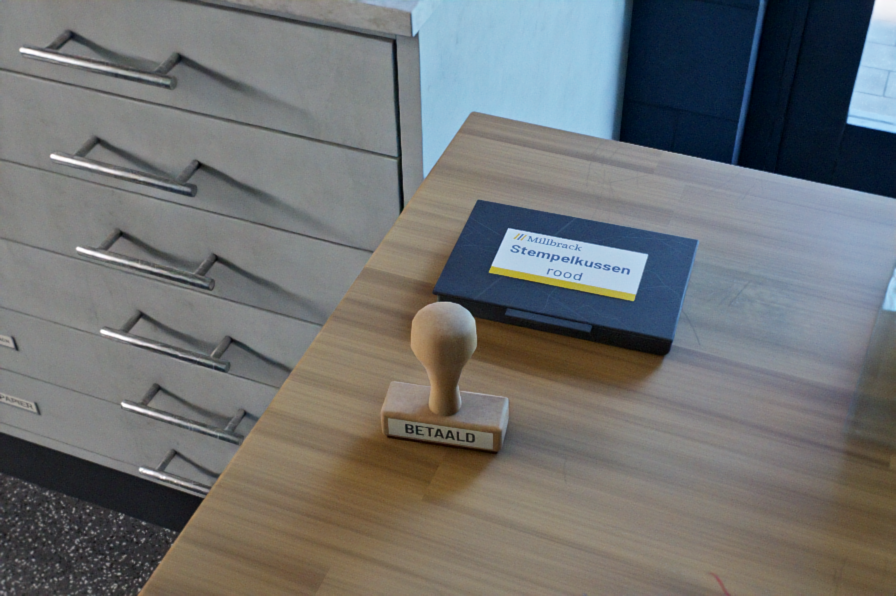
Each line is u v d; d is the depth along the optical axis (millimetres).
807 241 615
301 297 1185
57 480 1687
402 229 625
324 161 1058
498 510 490
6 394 1513
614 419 526
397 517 488
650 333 546
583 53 1472
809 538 478
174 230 1192
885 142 1807
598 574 467
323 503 494
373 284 594
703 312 576
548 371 548
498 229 602
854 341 561
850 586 462
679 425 523
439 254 610
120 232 1221
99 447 1511
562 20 1339
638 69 1750
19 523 1670
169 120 1097
